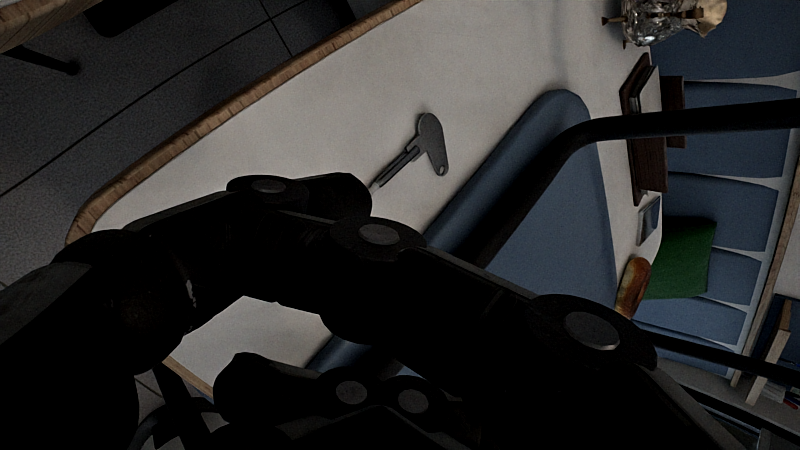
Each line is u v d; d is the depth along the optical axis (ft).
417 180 0.750
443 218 0.779
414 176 0.743
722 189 2.978
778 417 3.935
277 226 0.188
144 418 2.501
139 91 2.277
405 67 0.688
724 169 2.858
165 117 2.417
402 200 0.733
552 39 0.993
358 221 0.209
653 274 3.568
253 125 0.529
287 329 0.611
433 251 0.190
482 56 0.818
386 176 0.676
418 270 0.169
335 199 0.262
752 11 2.052
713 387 4.549
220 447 0.167
